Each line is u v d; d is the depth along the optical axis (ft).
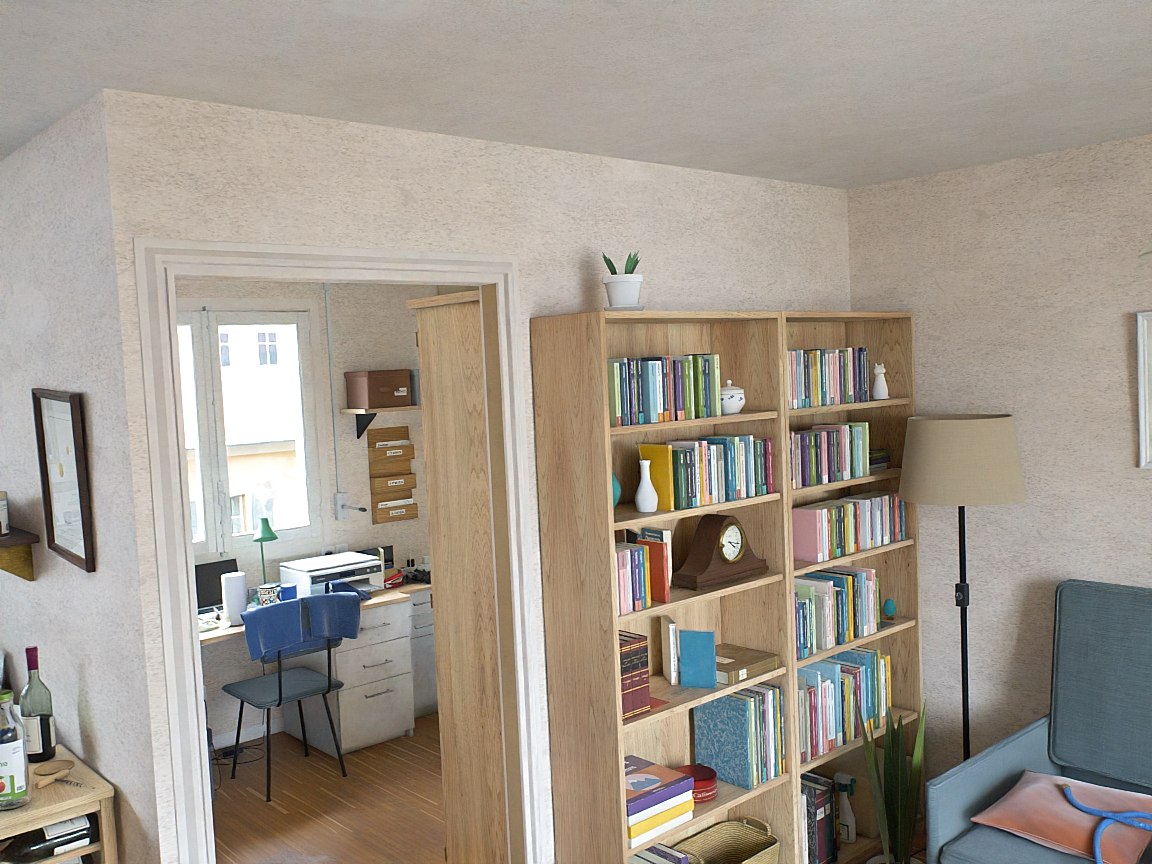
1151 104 9.383
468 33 6.551
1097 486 11.361
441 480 11.256
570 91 8.036
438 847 13.342
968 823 10.267
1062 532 11.686
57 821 8.096
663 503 10.099
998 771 10.669
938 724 13.037
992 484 11.135
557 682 10.064
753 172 11.878
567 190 10.262
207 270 7.847
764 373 11.079
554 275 10.174
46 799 8.127
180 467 7.748
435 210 9.241
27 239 9.106
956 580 12.700
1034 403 11.808
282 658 15.008
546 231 10.095
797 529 11.788
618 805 9.538
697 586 10.408
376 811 14.535
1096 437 11.328
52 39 6.307
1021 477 11.383
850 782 12.318
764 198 12.303
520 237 9.884
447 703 11.516
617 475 10.696
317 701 16.973
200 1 5.794
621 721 9.491
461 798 11.456
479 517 10.783
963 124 9.856
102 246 7.643
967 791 10.249
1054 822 9.550
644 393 9.810
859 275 13.377
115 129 7.428
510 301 9.725
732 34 6.814
